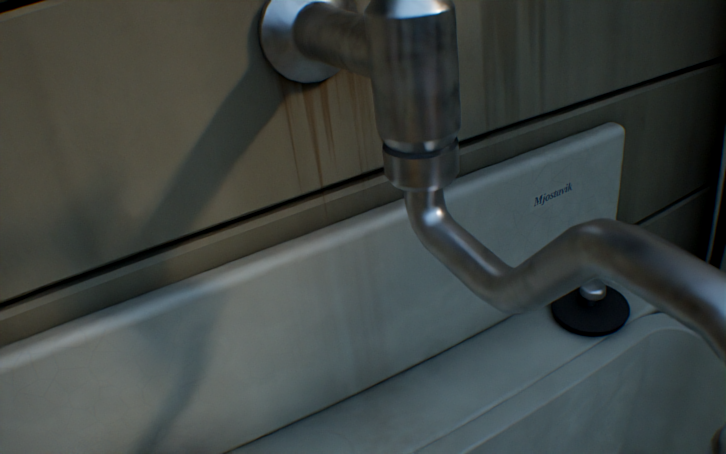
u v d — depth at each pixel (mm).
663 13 453
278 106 323
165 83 286
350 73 336
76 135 274
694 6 472
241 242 345
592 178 450
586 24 413
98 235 300
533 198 422
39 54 249
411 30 205
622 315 443
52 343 289
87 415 313
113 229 303
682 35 478
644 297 147
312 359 380
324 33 266
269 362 363
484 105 395
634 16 436
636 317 453
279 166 338
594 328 436
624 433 477
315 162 349
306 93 328
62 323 308
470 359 438
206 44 289
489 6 364
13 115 254
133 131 288
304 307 359
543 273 184
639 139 502
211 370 344
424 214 253
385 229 366
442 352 449
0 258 276
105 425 321
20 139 260
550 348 436
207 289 322
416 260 389
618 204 523
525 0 376
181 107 296
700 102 534
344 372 399
